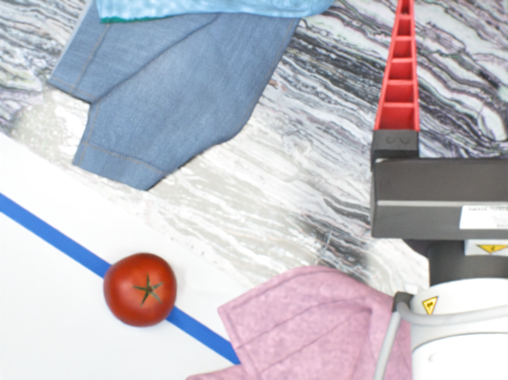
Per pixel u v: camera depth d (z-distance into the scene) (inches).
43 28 44.79
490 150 44.70
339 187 44.62
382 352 26.98
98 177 44.60
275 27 44.41
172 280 42.90
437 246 26.40
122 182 43.36
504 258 25.74
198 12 44.02
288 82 44.76
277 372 44.01
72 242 44.55
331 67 44.79
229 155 44.65
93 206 44.61
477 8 44.90
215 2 43.64
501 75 44.81
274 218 44.57
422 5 44.89
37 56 44.75
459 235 24.33
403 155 27.45
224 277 44.53
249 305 44.40
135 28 44.13
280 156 44.66
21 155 44.66
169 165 43.48
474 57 44.83
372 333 43.08
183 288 44.51
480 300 24.92
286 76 44.77
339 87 44.76
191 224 44.55
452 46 44.84
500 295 24.94
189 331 44.45
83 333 44.43
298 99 44.74
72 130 44.66
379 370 27.10
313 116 44.72
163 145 43.36
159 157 43.35
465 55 44.83
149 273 42.55
